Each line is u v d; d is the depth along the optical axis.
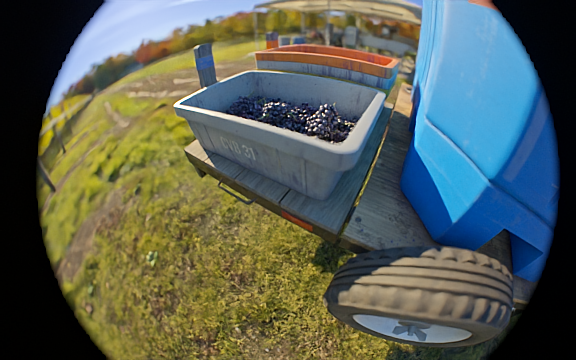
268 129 0.332
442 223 0.304
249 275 0.835
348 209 0.428
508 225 0.177
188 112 0.449
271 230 1.022
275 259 0.905
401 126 0.720
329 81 0.577
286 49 0.828
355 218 0.408
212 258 0.884
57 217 0.807
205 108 0.596
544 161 0.079
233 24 17.404
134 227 0.975
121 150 1.674
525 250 0.181
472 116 0.189
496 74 0.114
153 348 0.436
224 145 0.500
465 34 0.132
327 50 0.855
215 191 1.231
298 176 0.413
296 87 0.654
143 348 0.408
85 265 0.600
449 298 0.151
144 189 1.237
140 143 1.656
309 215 0.419
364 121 0.354
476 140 0.193
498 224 0.195
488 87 0.139
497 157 0.156
